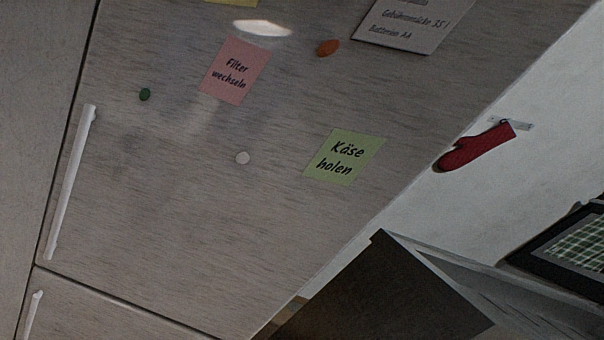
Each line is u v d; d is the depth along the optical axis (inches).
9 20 21.71
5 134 26.33
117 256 27.55
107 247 27.43
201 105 19.49
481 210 73.94
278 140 19.05
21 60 22.80
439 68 15.27
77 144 21.37
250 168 20.36
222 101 19.01
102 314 31.88
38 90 23.50
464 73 15.07
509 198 71.17
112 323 32.05
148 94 19.60
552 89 60.95
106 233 26.72
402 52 15.41
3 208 30.52
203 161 21.12
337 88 16.91
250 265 23.76
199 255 24.79
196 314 27.84
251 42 17.16
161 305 28.68
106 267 28.60
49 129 24.77
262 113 18.63
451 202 75.09
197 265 25.31
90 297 31.23
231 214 22.29
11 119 25.44
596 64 57.67
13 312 38.44
